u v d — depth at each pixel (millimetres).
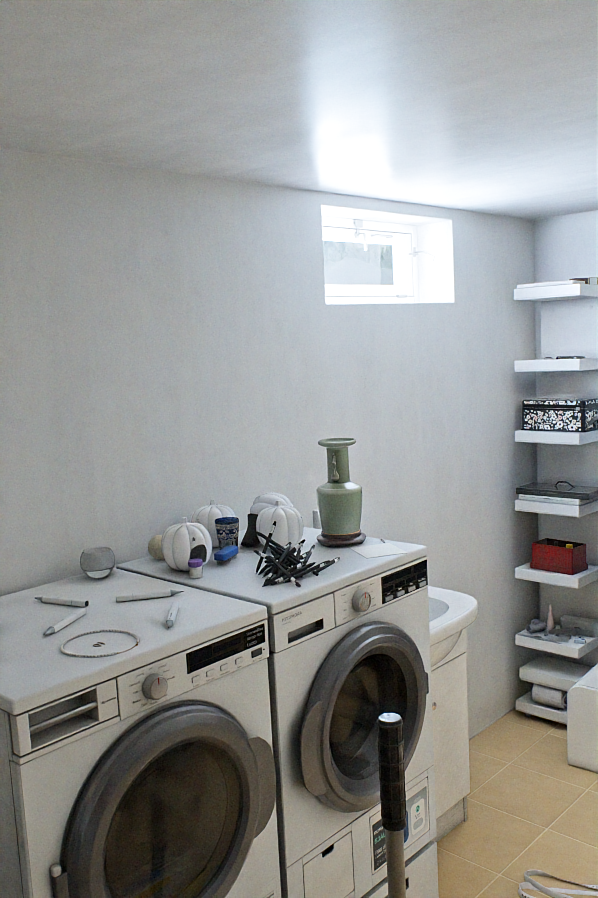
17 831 1460
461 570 3594
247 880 1843
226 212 2533
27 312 2080
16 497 2084
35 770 1451
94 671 1522
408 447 3269
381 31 1358
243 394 2622
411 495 3300
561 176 2792
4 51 1359
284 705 1900
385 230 3371
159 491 2404
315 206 2816
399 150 2259
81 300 2188
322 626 1983
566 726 3786
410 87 1680
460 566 3586
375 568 2115
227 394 2573
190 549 2107
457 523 3552
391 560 2164
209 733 1683
